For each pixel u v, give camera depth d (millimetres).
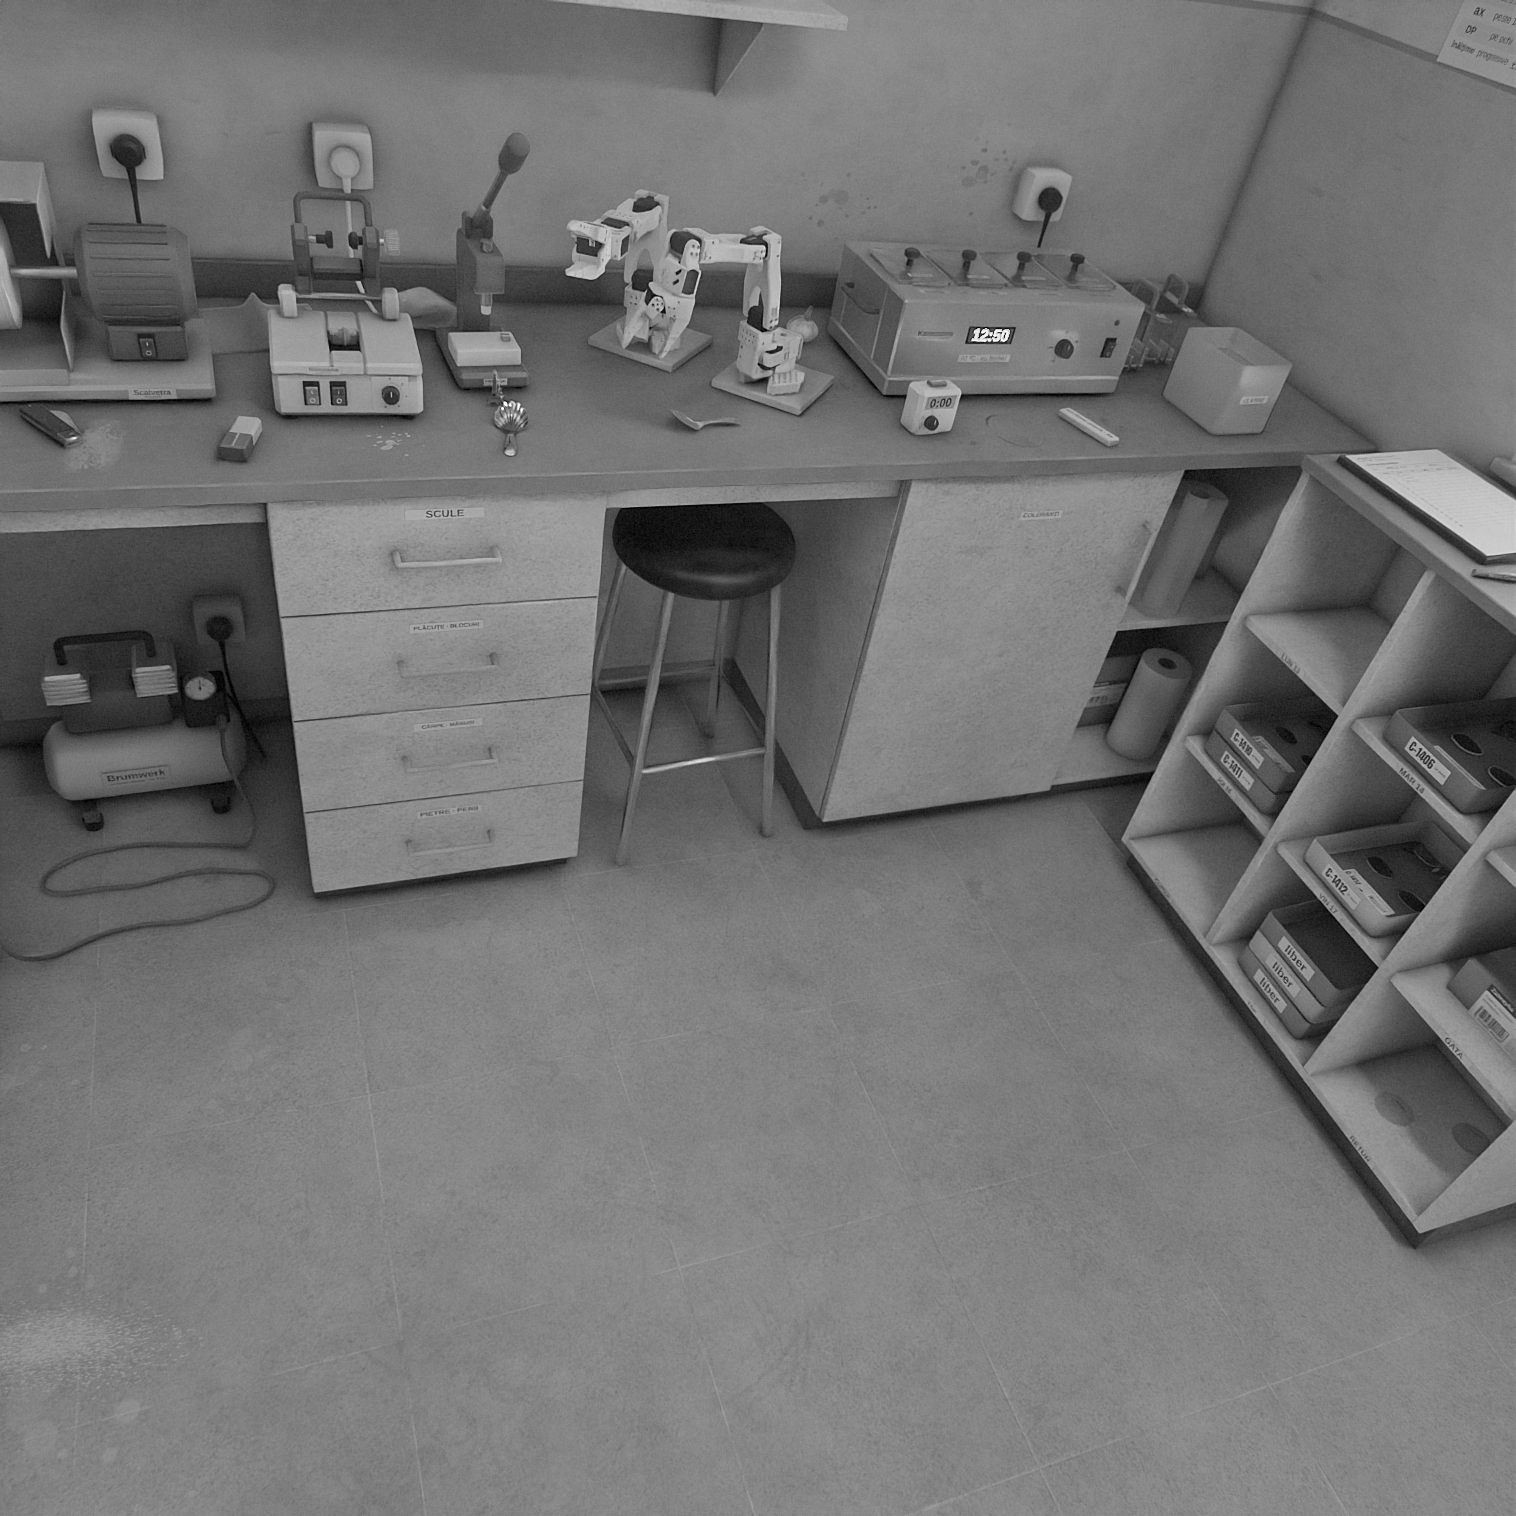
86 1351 1614
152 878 2215
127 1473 1518
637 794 2322
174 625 2327
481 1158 1903
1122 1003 2339
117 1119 1862
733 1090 2064
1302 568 2150
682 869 2429
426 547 1756
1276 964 2222
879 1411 1708
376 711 1919
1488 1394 1861
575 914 2300
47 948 2071
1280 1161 2122
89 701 2131
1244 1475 1718
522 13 1870
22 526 1577
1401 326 2179
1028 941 2423
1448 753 1936
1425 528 1846
